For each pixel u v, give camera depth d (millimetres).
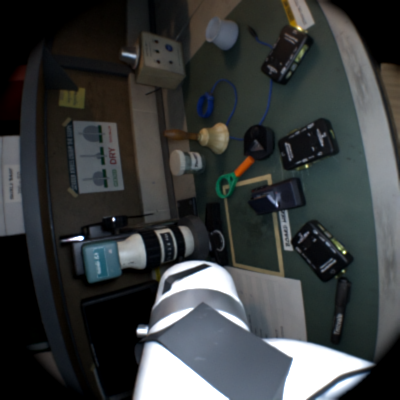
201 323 116
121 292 581
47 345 629
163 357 100
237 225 529
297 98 359
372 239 283
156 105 880
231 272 566
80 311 674
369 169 281
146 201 817
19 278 2040
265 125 426
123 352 558
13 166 424
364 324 293
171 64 639
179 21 674
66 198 690
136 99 830
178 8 672
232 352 100
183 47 667
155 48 611
